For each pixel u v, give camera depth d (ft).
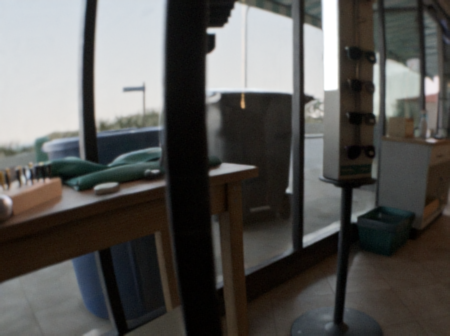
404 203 8.111
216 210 2.641
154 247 4.803
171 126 0.832
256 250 7.637
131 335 3.075
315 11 13.926
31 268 1.565
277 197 9.323
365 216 7.705
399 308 5.240
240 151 8.256
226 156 8.228
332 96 3.507
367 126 3.717
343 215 4.055
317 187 14.095
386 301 5.470
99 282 4.468
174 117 0.826
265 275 5.725
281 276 6.059
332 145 3.679
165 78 0.788
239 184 2.734
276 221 9.665
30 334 4.132
